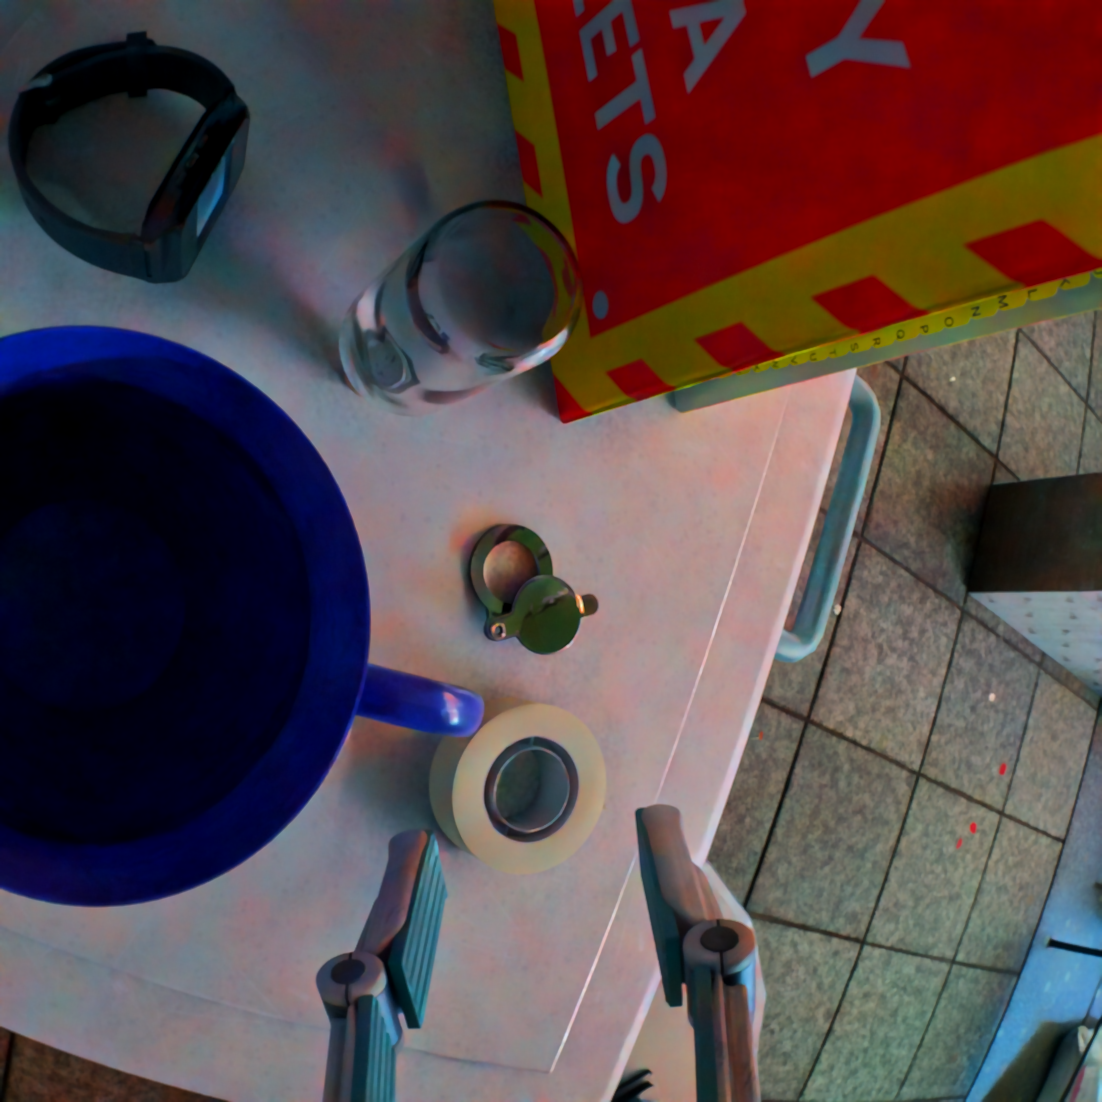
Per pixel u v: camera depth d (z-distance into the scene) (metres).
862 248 0.189
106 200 0.247
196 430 0.206
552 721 0.288
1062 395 1.718
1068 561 1.357
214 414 0.163
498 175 0.309
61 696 0.235
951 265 0.170
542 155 0.296
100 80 0.232
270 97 0.271
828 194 0.195
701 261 0.237
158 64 0.235
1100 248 0.139
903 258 0.180
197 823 0.160
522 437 0.309
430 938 0.233
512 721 0.282
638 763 0.326
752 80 0.207
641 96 0.246
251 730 0.213
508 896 0.300
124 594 0.245
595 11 0.256
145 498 0.243
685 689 0.337
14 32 0.232
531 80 0.294
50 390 0.185
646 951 0.328
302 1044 0.266
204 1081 0.250
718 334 0.236
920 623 1.455
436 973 0.286
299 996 0.264
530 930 0.303
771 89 0.203
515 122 0.308
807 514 0.373
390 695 0.179
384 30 0.290
